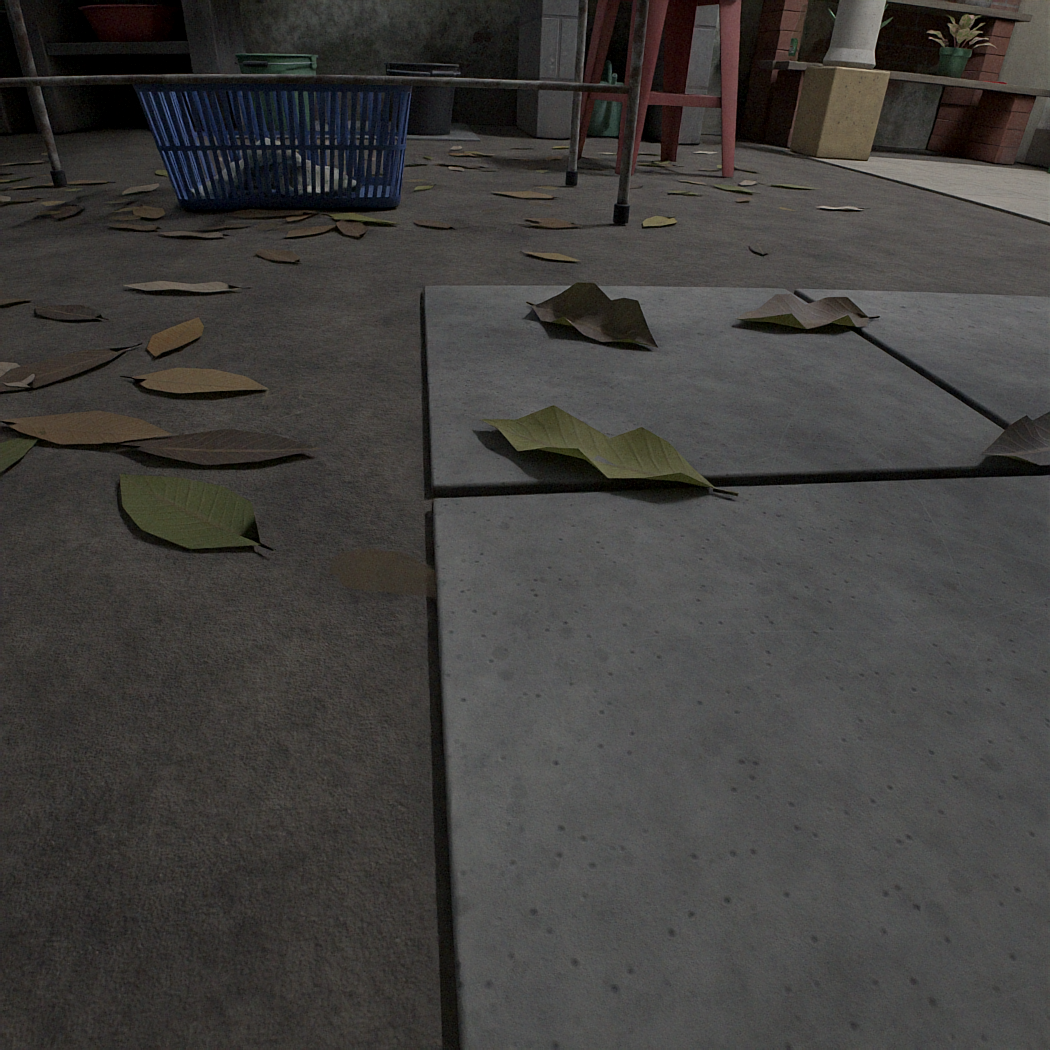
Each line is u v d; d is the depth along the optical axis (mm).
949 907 205
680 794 237
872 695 278
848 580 342
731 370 579
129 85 2797
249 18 2728
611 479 419
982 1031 175
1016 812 233
